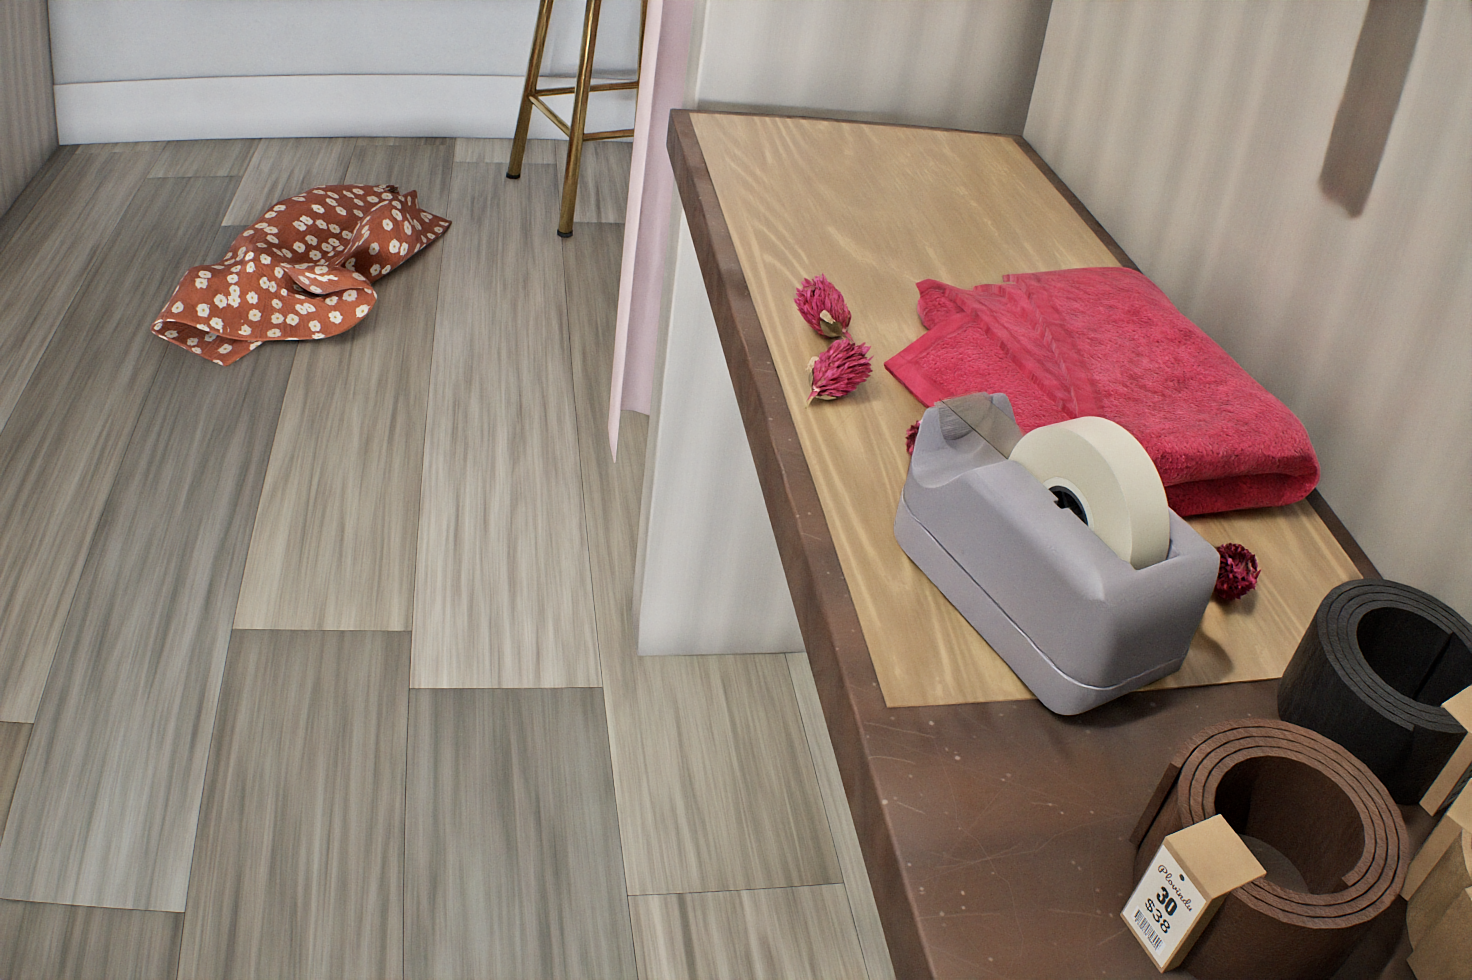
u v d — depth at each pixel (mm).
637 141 1053
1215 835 327
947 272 679
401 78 2077
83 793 948
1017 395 543
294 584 1200
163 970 831
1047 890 354
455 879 953
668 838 1018
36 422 1350
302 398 1459
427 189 1973
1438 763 380
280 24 1979
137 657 1085
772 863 1010
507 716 1104
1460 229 449
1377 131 499
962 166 816
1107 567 389
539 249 1841
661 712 1134
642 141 1031
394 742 1059
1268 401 531
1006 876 357
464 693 1119
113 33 1918
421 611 1197
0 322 1516
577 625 1212
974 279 676
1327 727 395
